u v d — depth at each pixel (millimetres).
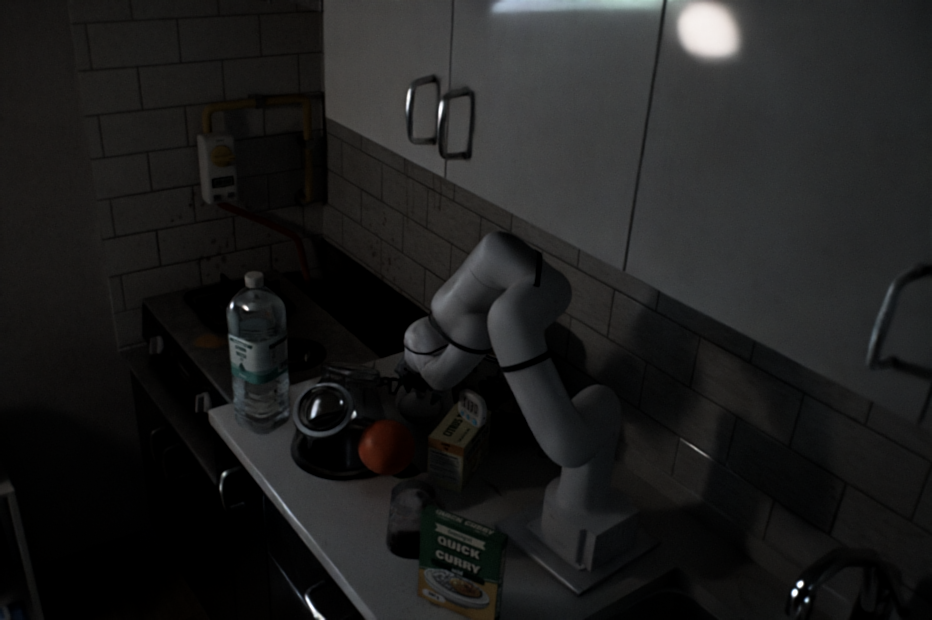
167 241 2245
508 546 1473
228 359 2010
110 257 2174
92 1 1916
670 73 975
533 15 1129
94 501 2444
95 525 2478
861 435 1259
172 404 2095
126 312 2259
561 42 1100
